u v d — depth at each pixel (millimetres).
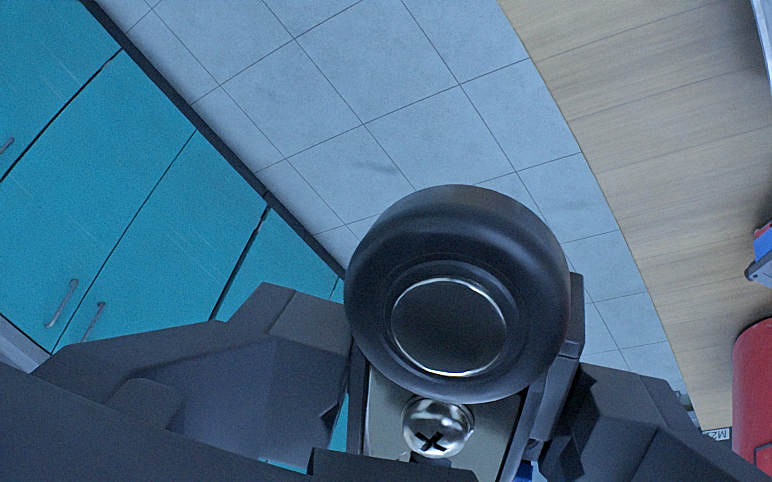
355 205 1803
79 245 1209
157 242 1392
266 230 1708
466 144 1517
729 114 320
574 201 1565
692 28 288
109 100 1340
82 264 1207
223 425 62
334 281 1903
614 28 304
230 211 1610
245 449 67
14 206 1087
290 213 1905
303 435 68
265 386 66
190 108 1644
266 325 66
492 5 1197
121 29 1473
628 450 65
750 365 425
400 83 1422
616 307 1854
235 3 1341
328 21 1330
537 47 329
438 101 1435
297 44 1401
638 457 65
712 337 486
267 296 74
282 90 1527
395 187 1702
